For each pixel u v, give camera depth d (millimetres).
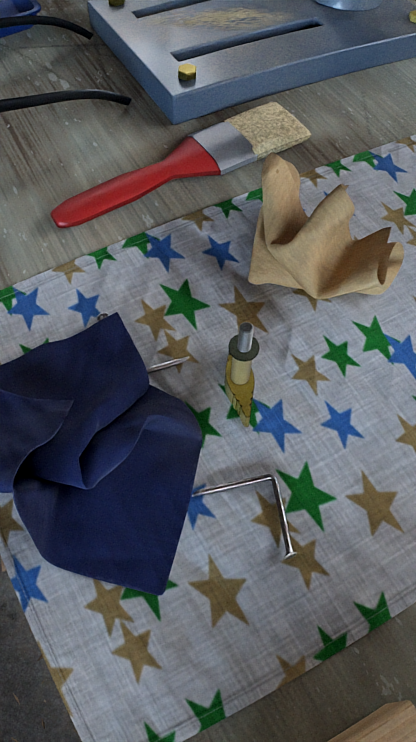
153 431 394
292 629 337
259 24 576
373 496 376
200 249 469
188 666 327
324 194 500
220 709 315
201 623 338
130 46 553
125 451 369
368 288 407
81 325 434
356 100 567
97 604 342
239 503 373
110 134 535
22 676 1083
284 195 442
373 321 439
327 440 394
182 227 480
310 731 310
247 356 367
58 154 522
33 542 359
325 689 321
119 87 570
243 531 365
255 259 448
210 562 355
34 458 358
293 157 523
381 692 320
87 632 334
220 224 482
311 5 600
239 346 366
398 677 324
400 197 501
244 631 336
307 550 359
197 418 400
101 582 349
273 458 387
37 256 465
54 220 474
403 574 352
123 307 442
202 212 488
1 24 568
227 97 542
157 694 319
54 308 441
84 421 365
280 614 341
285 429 397
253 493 376
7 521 365
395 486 379
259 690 321
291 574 352
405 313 443
